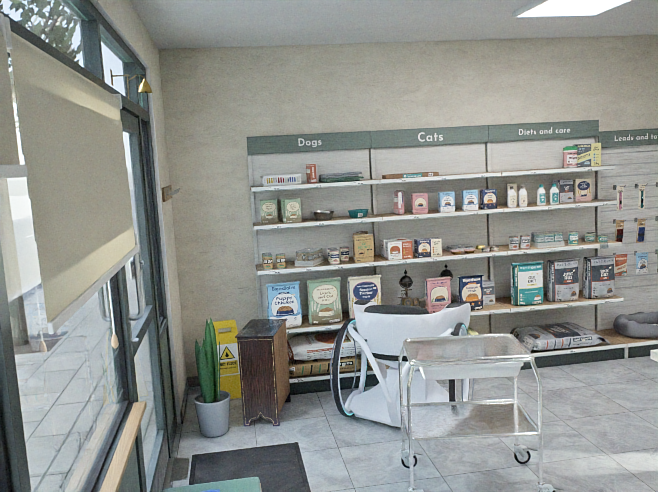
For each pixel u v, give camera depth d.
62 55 1.934
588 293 5.179
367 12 3.973
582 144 5.195
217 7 3.639
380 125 5.126
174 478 3.629
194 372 5.136
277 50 4.929
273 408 4.259
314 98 5.018
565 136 5.307
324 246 5.138
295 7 3.741
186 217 4.977
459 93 5.195
